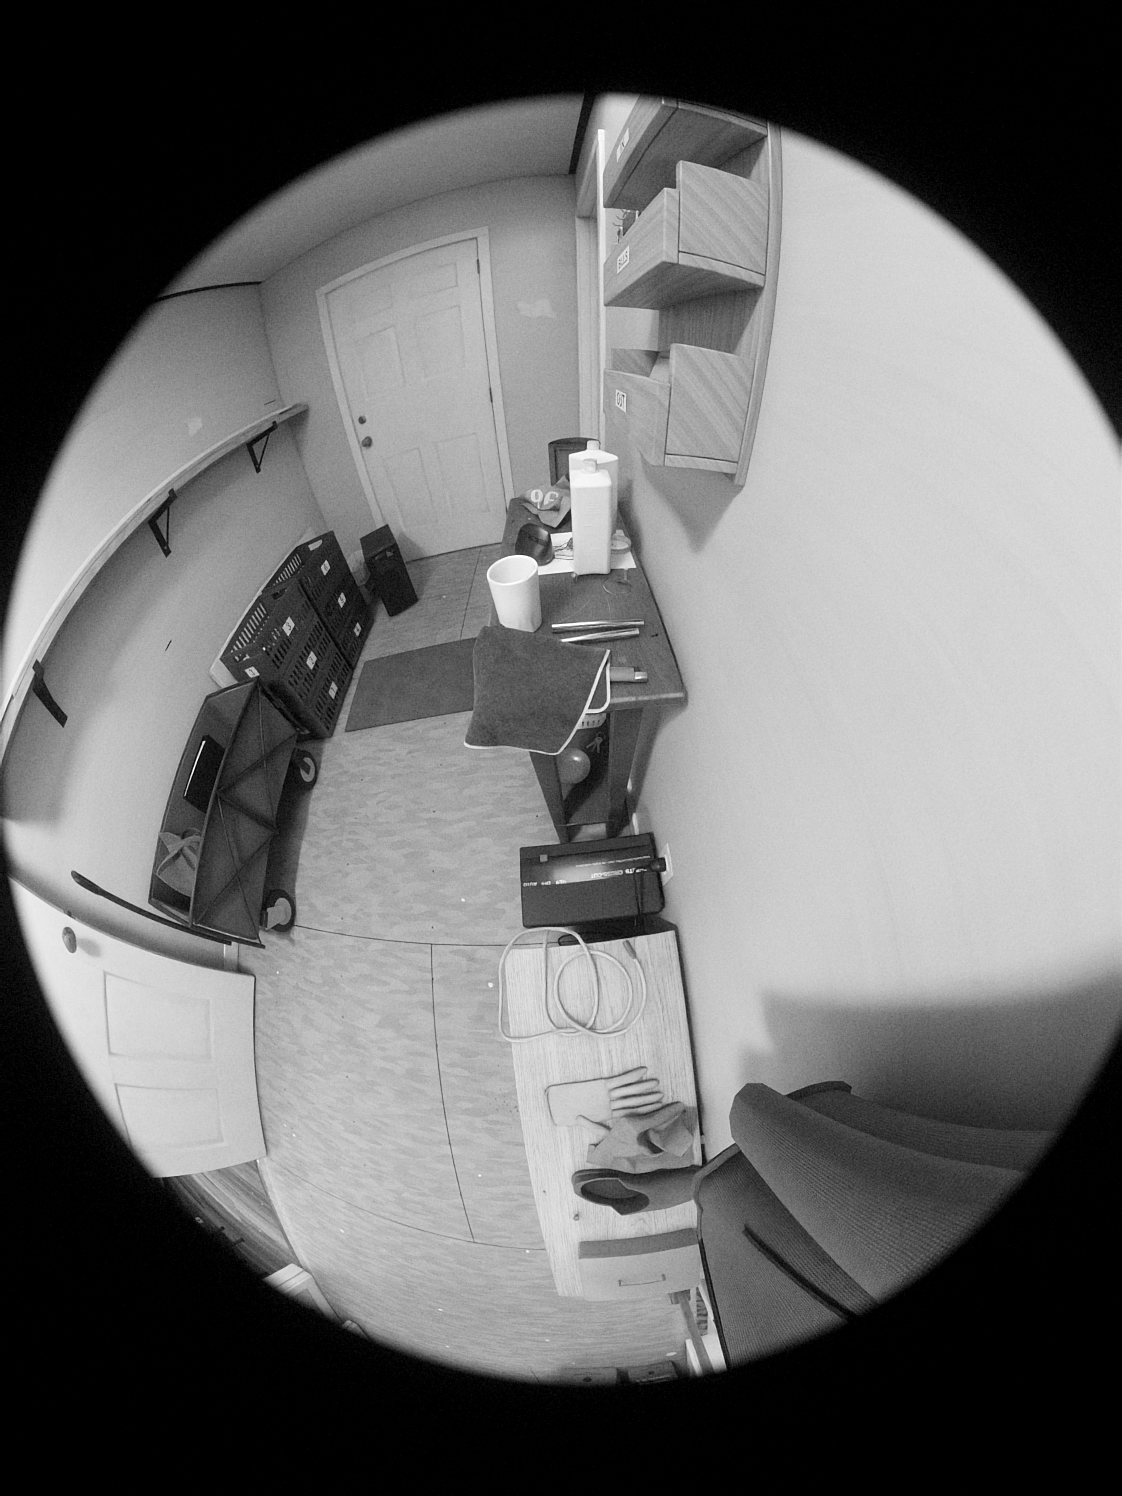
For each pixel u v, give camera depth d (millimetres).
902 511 109
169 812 607
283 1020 736
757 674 310
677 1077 477
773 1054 254
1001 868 70
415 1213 387
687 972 599
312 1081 628
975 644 85
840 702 196
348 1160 464
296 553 1304
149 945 349
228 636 1011
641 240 100
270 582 1134
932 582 104
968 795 95
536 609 528
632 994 567
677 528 464
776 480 213
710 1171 130
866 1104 84
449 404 1360
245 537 1008
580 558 601
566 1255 214
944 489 77
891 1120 58
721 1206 90
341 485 1553
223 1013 539
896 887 142
